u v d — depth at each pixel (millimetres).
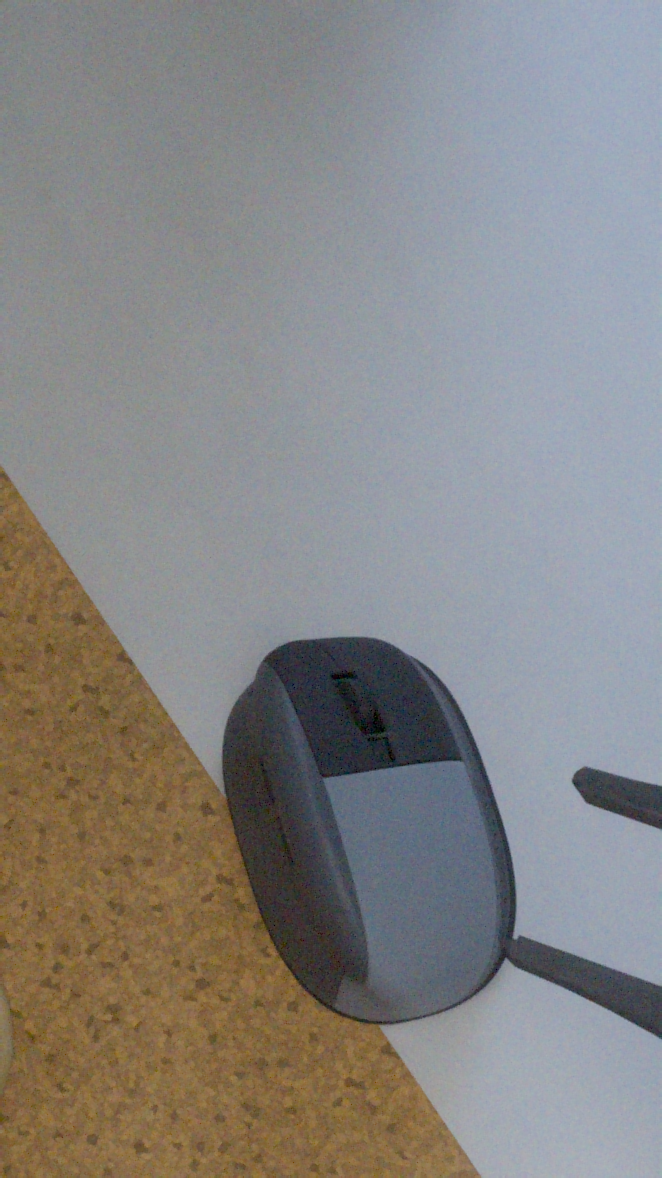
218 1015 674
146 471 712
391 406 718
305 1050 672
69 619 698
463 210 732
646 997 391
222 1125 667
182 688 698
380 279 727
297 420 716
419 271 727
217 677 699
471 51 744
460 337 723
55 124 737
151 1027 673
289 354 721
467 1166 665
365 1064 671
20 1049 671
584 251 730
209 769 693
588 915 685
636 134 739
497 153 736
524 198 733
